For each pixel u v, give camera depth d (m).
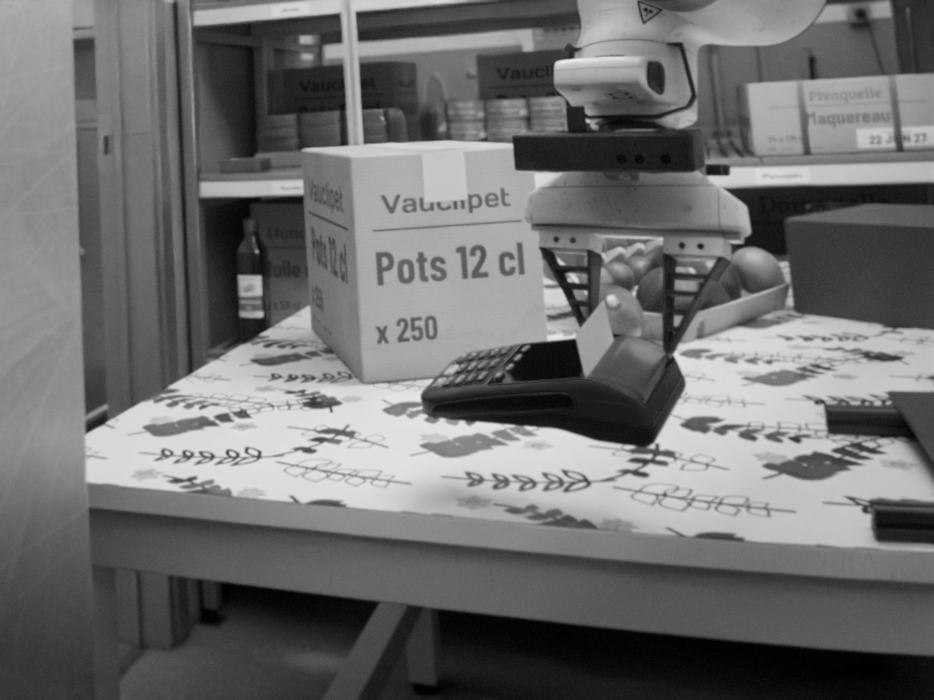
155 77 2.168
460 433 0.908
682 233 0.722
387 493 0.774
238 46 2.605
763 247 2.091
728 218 0.697
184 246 2.239
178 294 2.194
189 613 2.109
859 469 0.764
